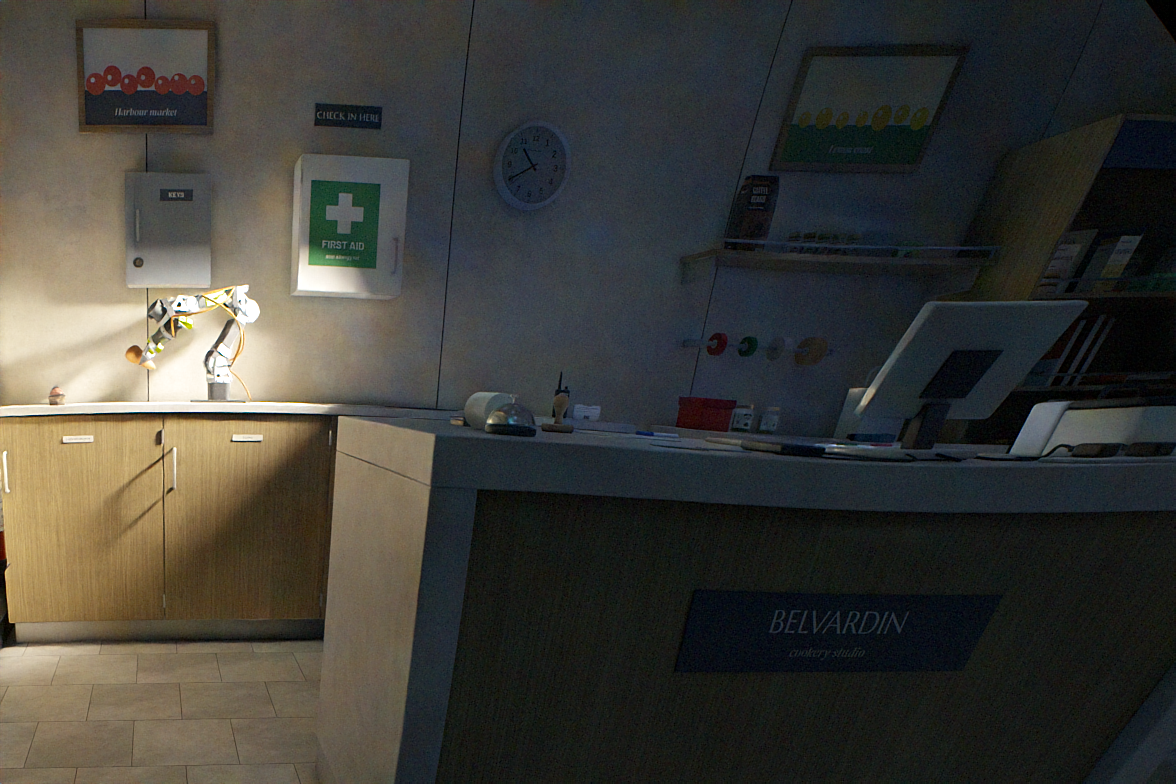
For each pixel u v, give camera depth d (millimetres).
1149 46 2429
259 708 2387
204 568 2803
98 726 2262
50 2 2234
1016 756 1414
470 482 1088
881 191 2582
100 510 2689
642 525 1160
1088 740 1405
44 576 2785
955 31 2385
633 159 2506
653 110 2439
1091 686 1344
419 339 2786
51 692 2502
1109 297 2503
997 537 1193
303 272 2520
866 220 2623
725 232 2629
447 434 1061
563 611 1222
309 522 2743
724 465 1085
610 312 2749
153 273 2557
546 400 2902
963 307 1077
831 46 2366
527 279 2691
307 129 2440
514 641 1243
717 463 1083
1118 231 2552
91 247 2592
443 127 2448
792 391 2902
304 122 2430
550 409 2918
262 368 2819
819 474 1095
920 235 2655
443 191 2545
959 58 2404
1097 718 1380
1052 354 2676
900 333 2812
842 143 2496
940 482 1109
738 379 2875
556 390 2771
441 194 2550
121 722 2288
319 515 2733
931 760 1407
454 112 2427
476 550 1170
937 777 1428
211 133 2424
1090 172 2323
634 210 2583
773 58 2392
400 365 2830
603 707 1307
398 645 1272
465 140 2468
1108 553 1217
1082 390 2655
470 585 1196
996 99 2478
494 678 1271
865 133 2486
